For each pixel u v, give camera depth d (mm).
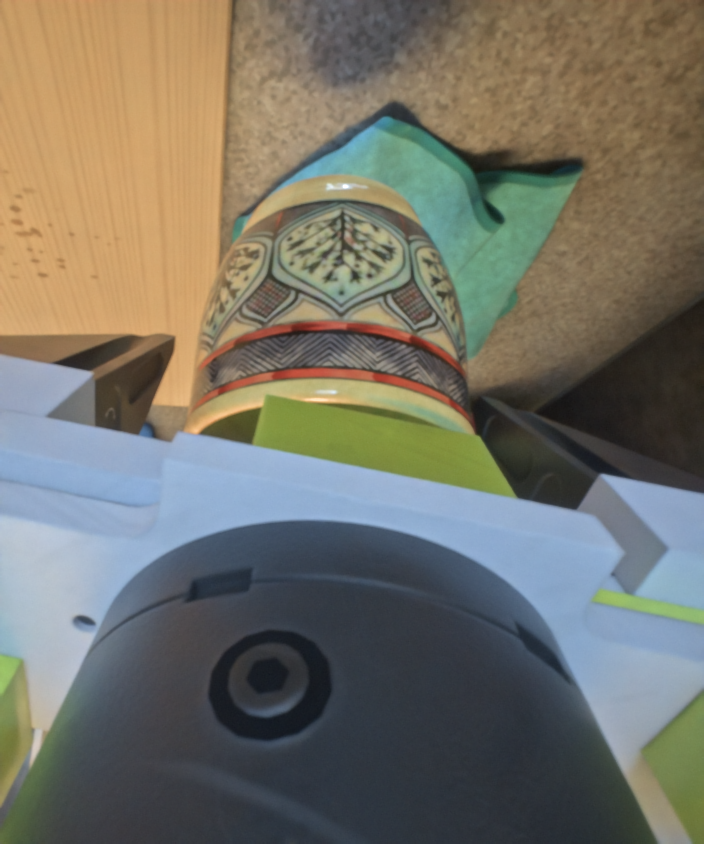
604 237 292
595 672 53
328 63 207
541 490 104
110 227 264
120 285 305
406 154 241
